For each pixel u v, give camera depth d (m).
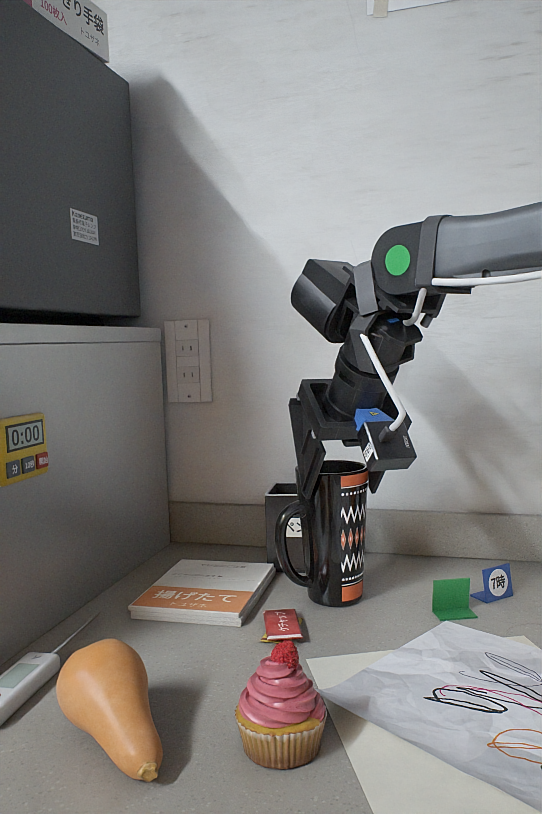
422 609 0.706
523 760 0.447
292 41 0.873
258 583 0.758
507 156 0.815
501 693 0.532
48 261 0.721
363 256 0.875
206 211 0.930
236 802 0.418
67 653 0.632
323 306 0.625
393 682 0.555
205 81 0.912
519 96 0.804
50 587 0.687
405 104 0.842
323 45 0.863
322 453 0.651
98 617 0.714
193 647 0.635
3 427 0.596
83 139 0.791
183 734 0.493
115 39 0.942
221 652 0.623
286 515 0.711
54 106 0.734
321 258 0.891
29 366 0.656
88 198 0.801
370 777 0.437
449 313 0.852
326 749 0.469
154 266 0.960
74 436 0.732
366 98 0.854
